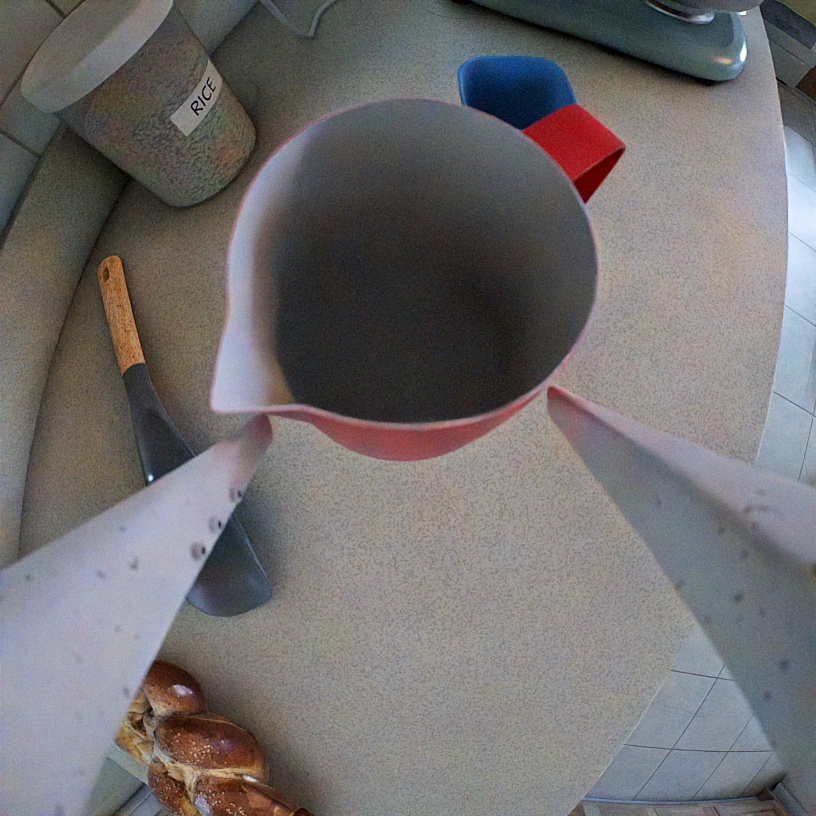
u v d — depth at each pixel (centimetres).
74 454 30.6
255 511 28.6
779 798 83.0
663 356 26.6
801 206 110.7
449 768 25.9
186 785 22.0
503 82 20.8
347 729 26.9
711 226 26.7
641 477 6.0
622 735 24.8
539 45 29.1
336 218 13.5
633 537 26.1
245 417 29.1
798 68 96.0
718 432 25.9
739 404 25.8
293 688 27.5
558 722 25.5
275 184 9.6
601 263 27.5
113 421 30.3
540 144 9.5
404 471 27.8
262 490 28.6
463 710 26.3
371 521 27.8
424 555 27.3
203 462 7.6
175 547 5.8
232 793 21.6
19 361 27.4
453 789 25.7
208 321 29.9
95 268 31.7
